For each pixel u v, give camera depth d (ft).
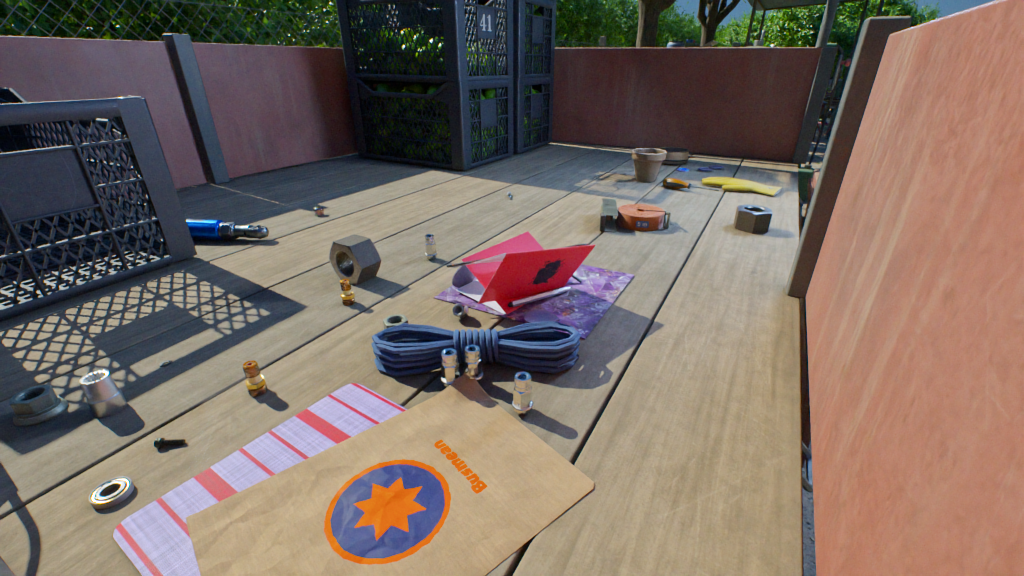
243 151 5.118
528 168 5.752
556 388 1.888
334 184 4.913
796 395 1.865
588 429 1.686
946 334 0.795
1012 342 0.605
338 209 4.099
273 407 1.767
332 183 4.952
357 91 5.796
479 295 2.573
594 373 1.982
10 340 2.162
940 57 1.211
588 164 6.017
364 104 5.864
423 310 2.464
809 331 2.190
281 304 2.507
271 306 2.485
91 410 1.697
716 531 1.319
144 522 1.317
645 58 6.643
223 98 4.818
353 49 5.604
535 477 1.474
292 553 1.235
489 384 1.907
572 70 7.178
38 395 1.727
